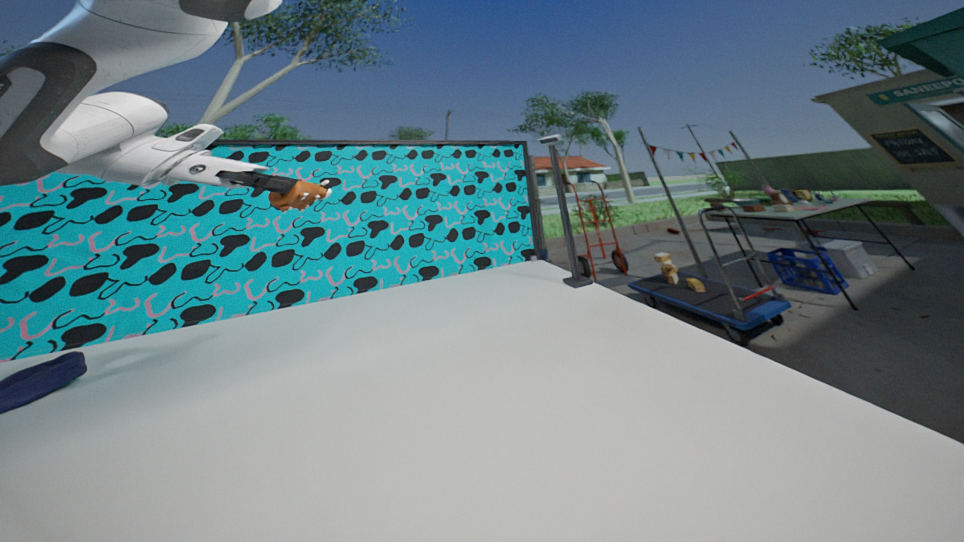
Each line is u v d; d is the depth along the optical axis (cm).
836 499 21.2
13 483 26.9
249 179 41.9
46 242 59.6
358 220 82.4
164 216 68.4
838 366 131.2
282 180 45.7
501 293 66.2
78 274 58.5
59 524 23.1
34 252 58.3
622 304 56.3
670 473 23.9
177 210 69.9
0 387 39.7
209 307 62.1
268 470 26.5
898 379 121.1
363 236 80.4
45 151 29.6
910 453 24.2
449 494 23.4
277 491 24.5
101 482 26.4
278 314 62.6
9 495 25.8
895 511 20.3
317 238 76.4
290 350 47.3
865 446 25.1
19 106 26.3
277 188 44.4
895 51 115.9
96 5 26.9
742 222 500.4
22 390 39.3
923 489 21.5
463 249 87.7
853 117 406.6
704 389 32.9
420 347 45.6
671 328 46.3
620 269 281.8
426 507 22.5
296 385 38.3
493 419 30.6
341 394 36.0
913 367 127.5
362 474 25.5
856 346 144.6
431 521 21.6
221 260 67.2
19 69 25.6
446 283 75.8
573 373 37.1
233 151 81.9
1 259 56.3
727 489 22.4
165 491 25.2
